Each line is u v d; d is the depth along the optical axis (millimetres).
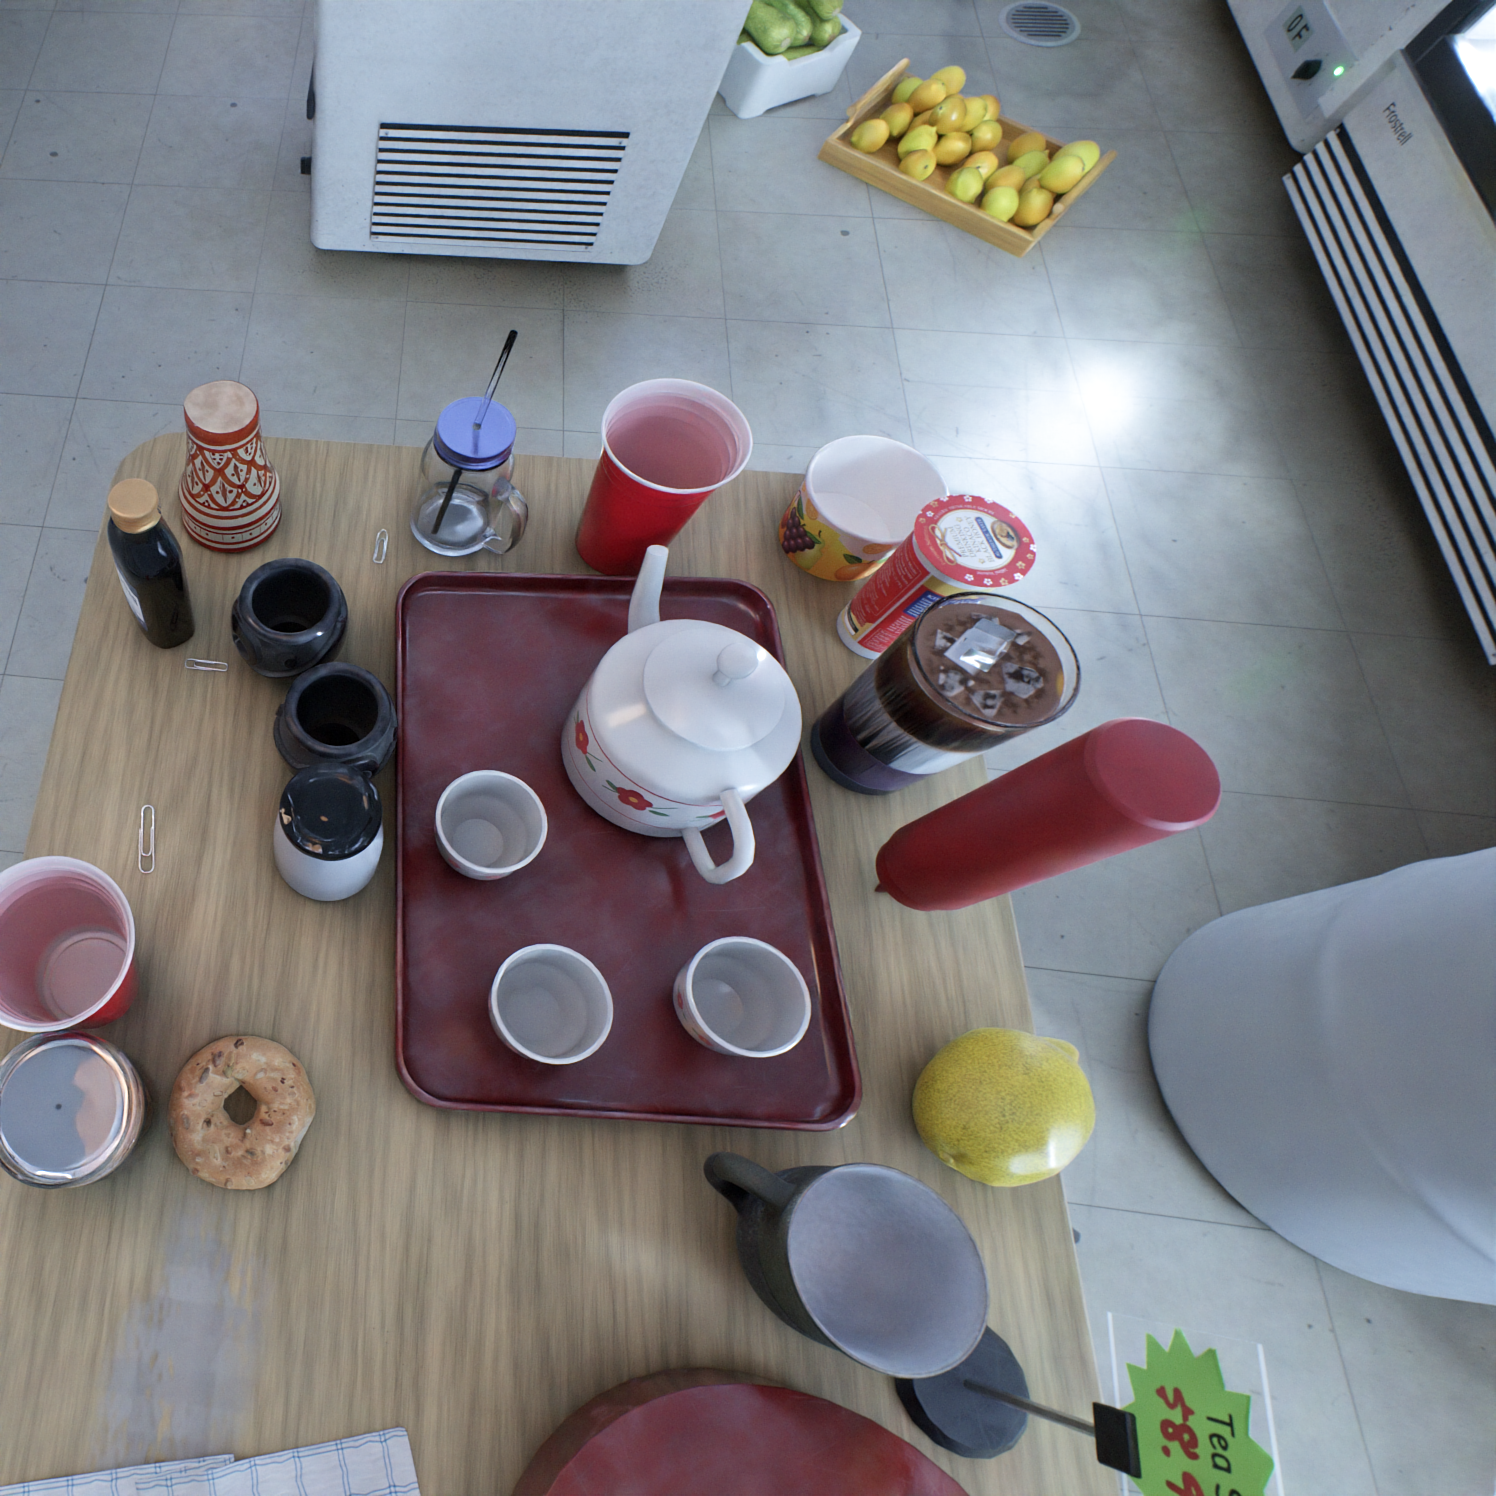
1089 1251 1148
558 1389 501
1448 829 1327
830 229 1840
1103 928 1297
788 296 1777
